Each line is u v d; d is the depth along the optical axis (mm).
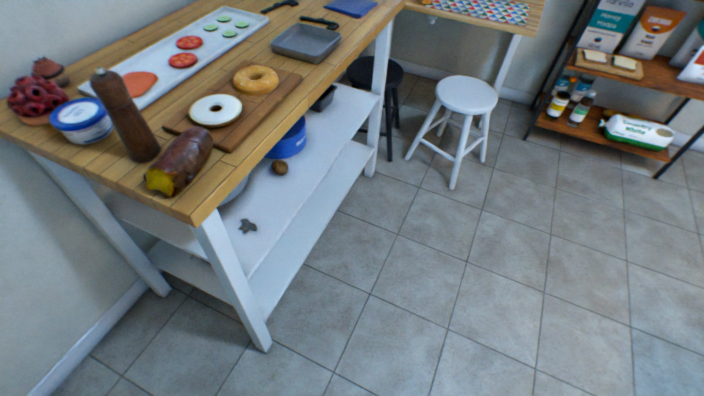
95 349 1288
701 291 1521
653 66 1778
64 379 1221
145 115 759
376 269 1539
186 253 1311
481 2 1600
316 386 1233
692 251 1654
